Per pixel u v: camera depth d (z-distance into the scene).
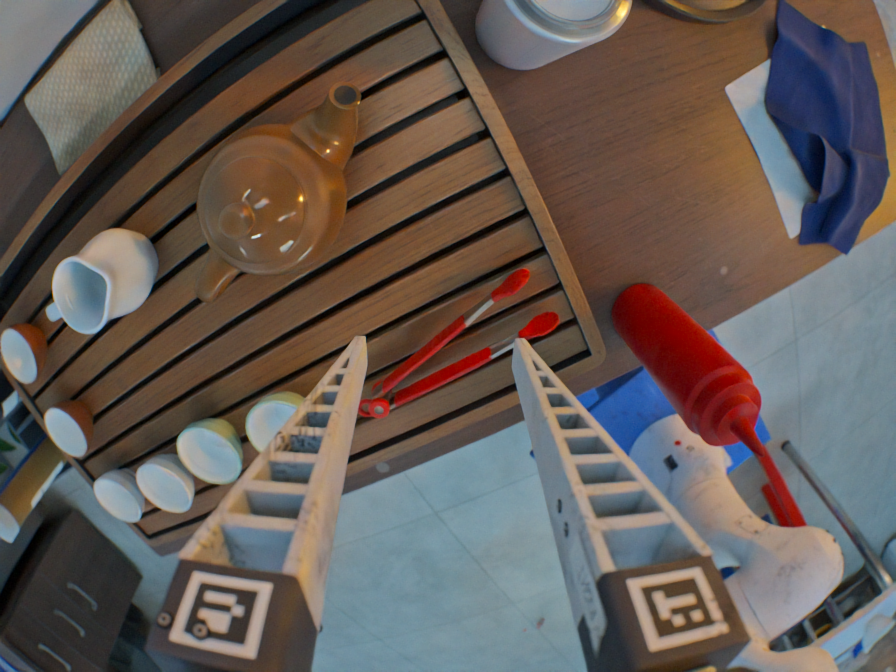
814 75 0.307
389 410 0.359
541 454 0.133
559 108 0.339
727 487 0.579
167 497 0.402
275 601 0.070
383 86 0.320
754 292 0.414
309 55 0.271
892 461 1.523
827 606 1.192
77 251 0.313
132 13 0.268
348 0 0.287
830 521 1.639
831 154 0.323
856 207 0.351
